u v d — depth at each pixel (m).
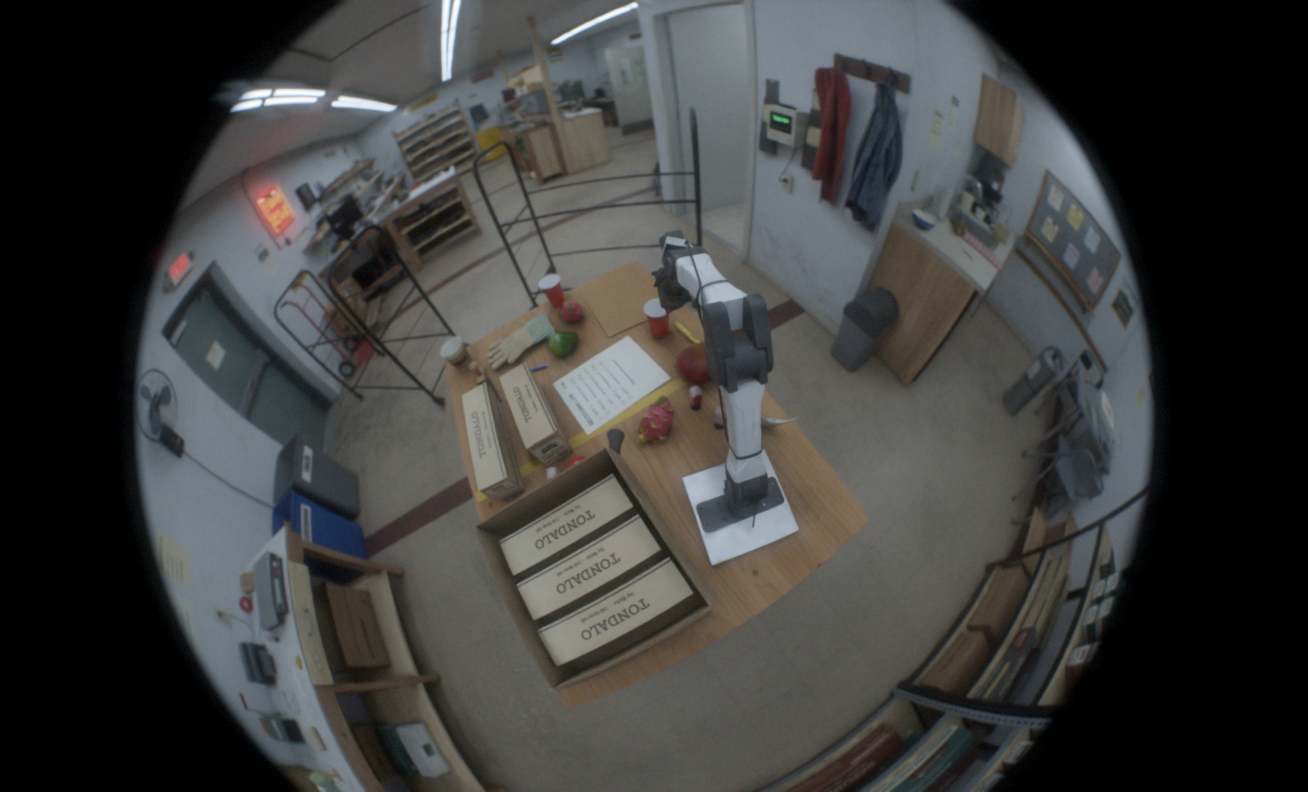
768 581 0.627
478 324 2.399
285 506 1.086
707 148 2.279
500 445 0.761
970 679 0.548
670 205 2.819
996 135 0.566
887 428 1.552
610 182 3.554
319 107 0.860
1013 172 0.816
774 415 0.823
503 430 0.839
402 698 0.901
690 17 1.112
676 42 1.320
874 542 1.274
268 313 1.358
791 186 1.509
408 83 2.285
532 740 0.965
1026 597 0.494
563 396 0.933
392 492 1.734
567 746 0.951
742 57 1.508
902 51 0.348
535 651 0.480
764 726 0.924
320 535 1.170
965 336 1.785
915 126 0.666
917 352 1.462
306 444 1.345
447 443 1.867
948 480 1.322
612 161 4.076
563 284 2.478
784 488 0.726
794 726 0.891
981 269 0.925
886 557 1.222
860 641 1.046
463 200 2.885
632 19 2.823
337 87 0.781
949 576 1.063
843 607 1.155
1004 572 0.812
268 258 1.306
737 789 0.734
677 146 2.218
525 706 1.072
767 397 0.852
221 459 0.664
